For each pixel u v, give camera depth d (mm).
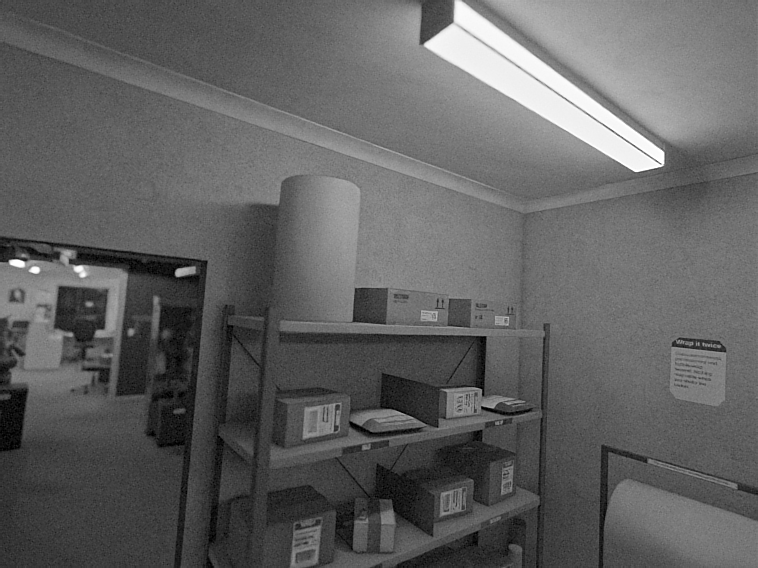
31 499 3637
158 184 1432
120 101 1368
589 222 2396
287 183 1431
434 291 2231
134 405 7015
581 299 2394
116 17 1153
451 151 1949
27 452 4692
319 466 1789
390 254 2051
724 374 1846
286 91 1494
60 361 11035
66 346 11619
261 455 1168
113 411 6573
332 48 1233
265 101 1577
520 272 2711
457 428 1665
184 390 5394
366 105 1561
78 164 1296
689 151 1794
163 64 1369
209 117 1539
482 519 1764
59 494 3757
